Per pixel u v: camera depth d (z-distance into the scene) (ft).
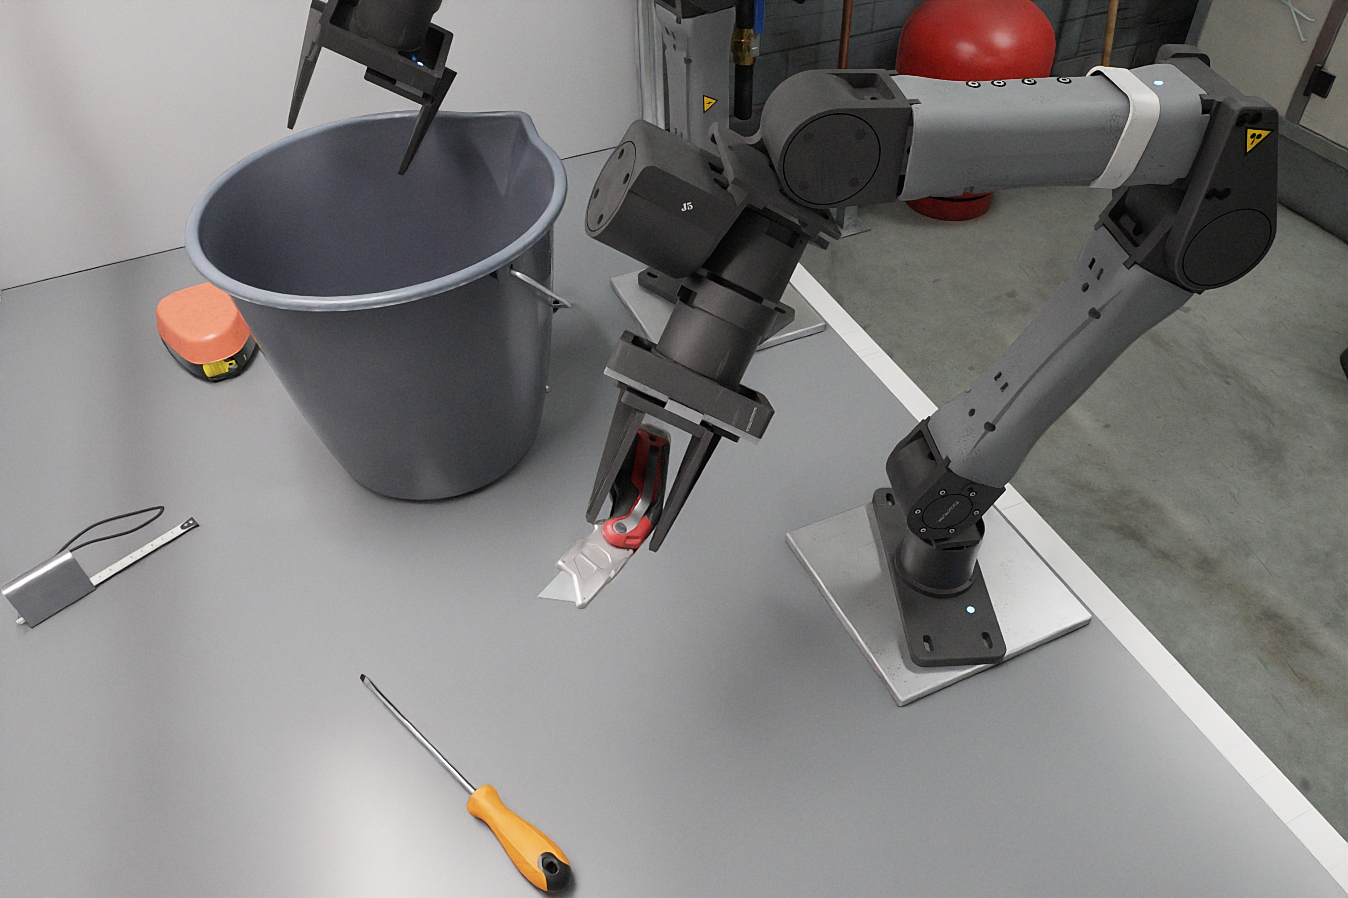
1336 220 8.262
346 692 2.543
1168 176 1.800
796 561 2.830
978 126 1.690
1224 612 5.523
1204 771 2.337
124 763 2.405
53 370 3.530
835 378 3.411
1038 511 6.103
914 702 2.492
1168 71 1.786
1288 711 5.062
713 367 1.869
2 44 3.375
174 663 2.615
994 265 8.053
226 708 2.514
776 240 1.823
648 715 2.480
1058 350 2.125
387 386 2.532
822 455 3.139
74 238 3.902
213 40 3.651
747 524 2.935
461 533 2.931
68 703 2.530
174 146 3.837
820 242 1.897
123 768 2.395
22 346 3.638
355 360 2.451
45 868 2.216
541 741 2.433
